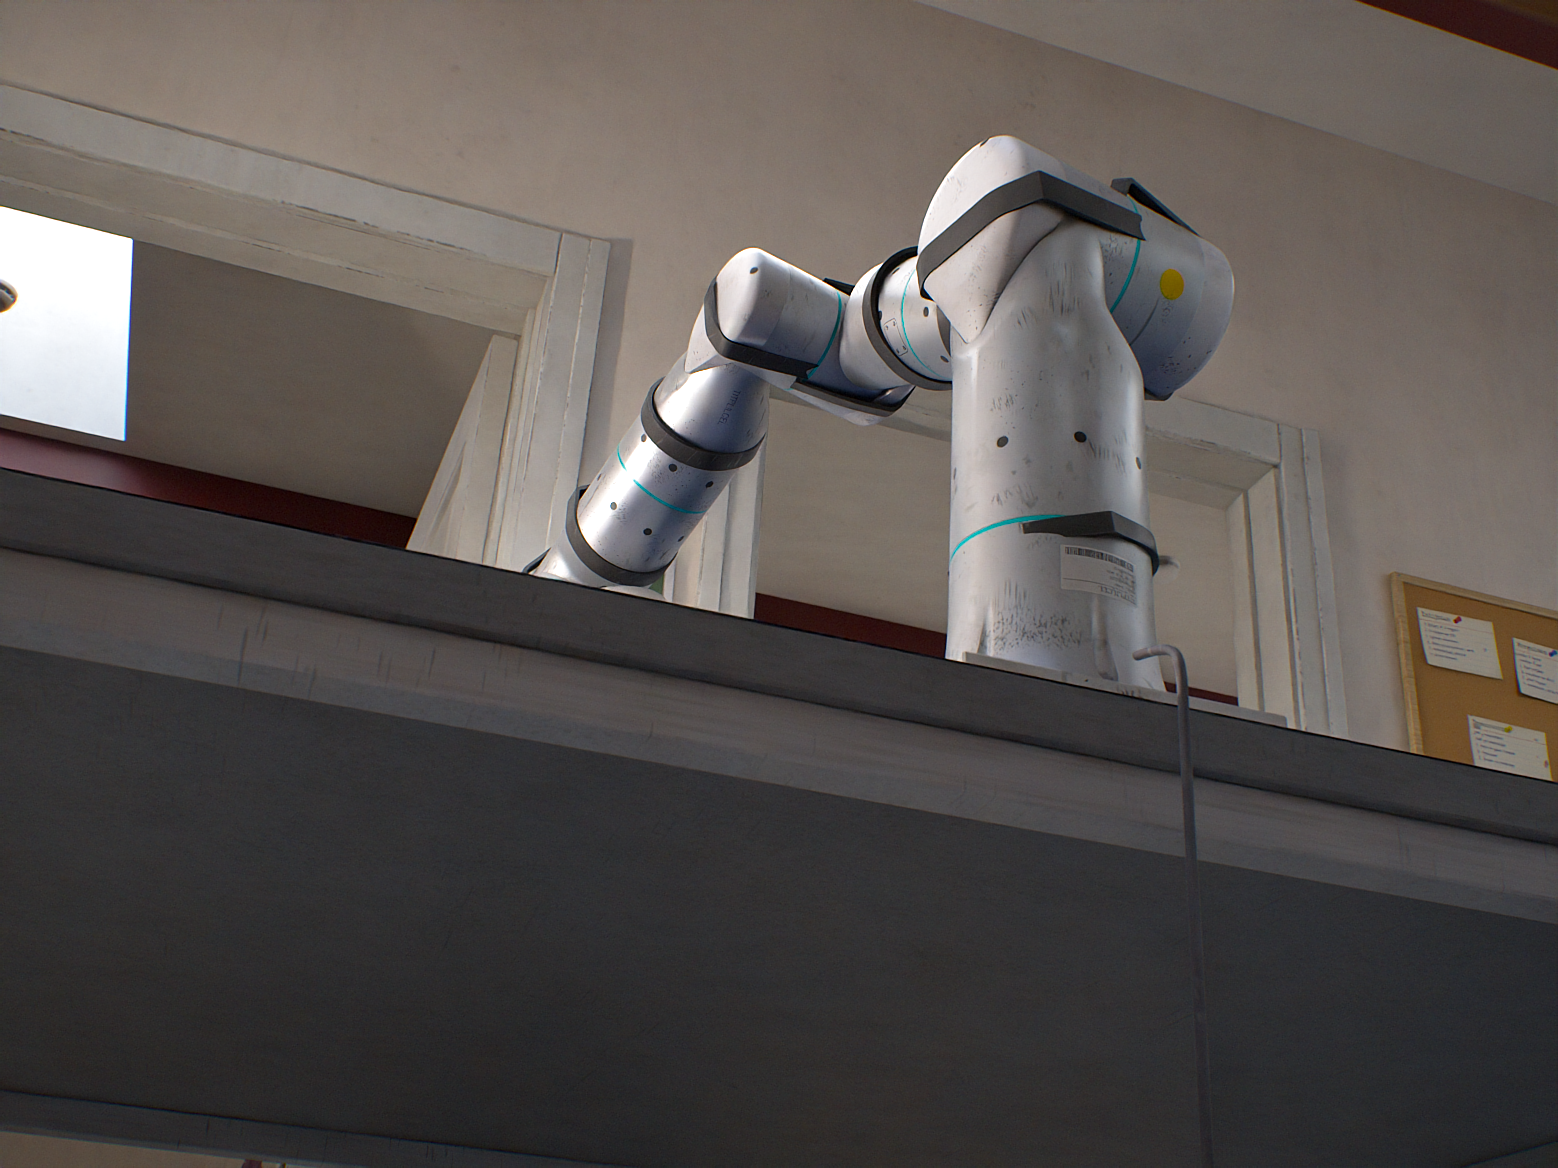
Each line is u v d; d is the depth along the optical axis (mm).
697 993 1369
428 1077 1662
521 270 2637
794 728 890
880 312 1447
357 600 837
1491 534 3073
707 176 2841
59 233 4831
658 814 1048
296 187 2554
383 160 2643
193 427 4552
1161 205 1250
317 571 837
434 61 2759
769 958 1281
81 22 2573
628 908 1201
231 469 4720
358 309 4078
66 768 1038
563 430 2515
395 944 1303
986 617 1041
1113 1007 1338
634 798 1028
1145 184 3176
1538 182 3501
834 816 1035
